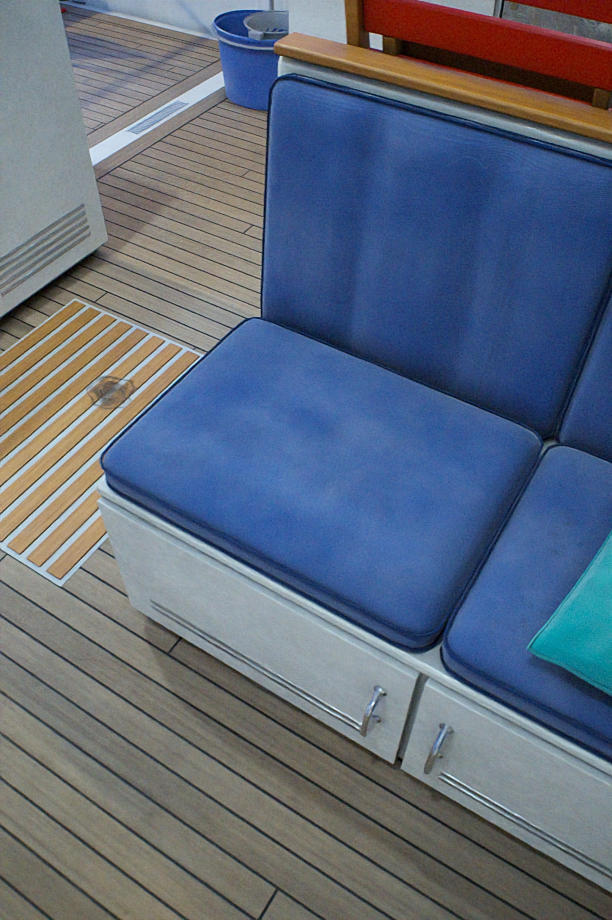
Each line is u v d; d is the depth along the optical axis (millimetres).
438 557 996
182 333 2011
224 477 1076
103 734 1310
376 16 1044
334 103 1072
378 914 1132
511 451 1122
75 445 1745
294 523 1027
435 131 1017
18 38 1665
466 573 1003
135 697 1355
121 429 1780
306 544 1008
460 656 926
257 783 1259
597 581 873
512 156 986
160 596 1295
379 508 1042
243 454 1103
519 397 1175
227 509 1046
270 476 1076
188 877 1163
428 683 983
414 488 1066
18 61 1691
